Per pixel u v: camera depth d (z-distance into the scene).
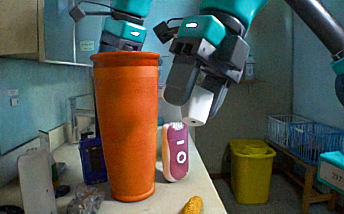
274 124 2.113
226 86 0.322
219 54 0.284
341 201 1.572
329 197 1.606
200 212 0.432
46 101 0.778
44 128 0.757
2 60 0.535
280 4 2.167
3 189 0.502
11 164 0.551
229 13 0.289
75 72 1.072
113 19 0.455
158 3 2.085
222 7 0.285
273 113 2.305
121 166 0.451
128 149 0.444
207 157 2.310
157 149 1.134
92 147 0.541
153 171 0.495
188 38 0.282
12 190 0.500
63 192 0.488
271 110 2.299
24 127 0.633
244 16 0.291
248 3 0.290
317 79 1.874
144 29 0.457
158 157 1.111
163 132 0.544
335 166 0.533
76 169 0.643
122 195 0.471
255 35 2.190
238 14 0.285
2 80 0.536
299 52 2.126
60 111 0.895
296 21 2.131
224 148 2.311
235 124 2.288
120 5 0.434
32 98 0.684
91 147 0.534
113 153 0.449
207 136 2.282
